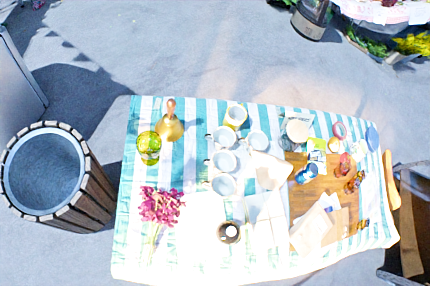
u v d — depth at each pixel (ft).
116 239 2.758
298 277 4.433
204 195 2.953
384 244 2.479
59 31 7.785
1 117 4.803
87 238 5.017
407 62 7.905
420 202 4.301
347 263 4.271
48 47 7.457
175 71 6.846
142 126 3.371
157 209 2.659
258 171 2.993
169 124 3.053
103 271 4.719
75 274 4.675
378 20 6.179
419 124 6.111
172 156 3.182
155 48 7.246
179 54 7.126
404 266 3.656
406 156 5.488
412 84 7.156
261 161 2.923
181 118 3.413
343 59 7.342
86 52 7.258
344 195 2.845
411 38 6.564
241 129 3.329
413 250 3.798
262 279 2.648
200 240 2.729
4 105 4.757
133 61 7.034
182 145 3.244
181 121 3.394
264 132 3.304
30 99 5.522
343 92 6.607
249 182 3.013
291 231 2.701
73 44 7.446
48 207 4.384
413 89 7.005
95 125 6.164
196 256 2.652
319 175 3.003
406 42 6.671
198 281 2.629
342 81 6.817
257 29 7.686
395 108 6.482
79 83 6.744
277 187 2.841
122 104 6.409
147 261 2.621
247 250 2.660
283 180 2.835
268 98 6.442
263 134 3.075
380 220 2.538
